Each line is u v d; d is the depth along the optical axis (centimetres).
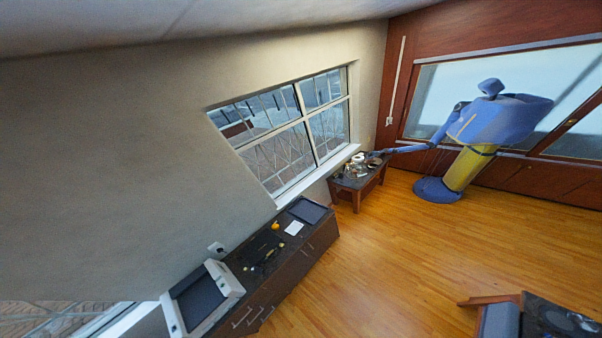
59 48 45.6
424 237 189.8
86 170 62.9
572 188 169.8
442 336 126.8
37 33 34.8
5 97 46.4
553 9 107.5
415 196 239.3
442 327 130.6
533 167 175.6
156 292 106.9
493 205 205.0
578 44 113.9
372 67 171.8
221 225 120.9
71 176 61.0
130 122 65.7
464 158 184.4
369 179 188.9
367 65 163.9
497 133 136.7
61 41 41.3
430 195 219.8
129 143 68.1
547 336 78.5
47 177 57.3
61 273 70.6
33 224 59.6
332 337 138.1
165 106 71.0
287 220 152.7
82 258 73.3
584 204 173.8
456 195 210.3
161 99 69.1
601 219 169.8
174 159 81.8
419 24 146.7
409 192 247.5
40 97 50.0
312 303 159.7
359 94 176.7
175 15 42.1
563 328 79.6
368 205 242.7
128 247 84.3
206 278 109.2
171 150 79.3
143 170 75.1
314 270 183.9
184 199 93.8
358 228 215.4
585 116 132.2
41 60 47.7
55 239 65.0
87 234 71.0
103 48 53.0
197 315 91.9
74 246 69.8
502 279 146.9
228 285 99.1
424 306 142.5
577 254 150.9
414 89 189.9
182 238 103.3
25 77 47.1
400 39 161.4
